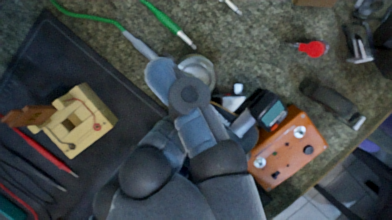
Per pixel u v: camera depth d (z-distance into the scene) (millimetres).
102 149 366
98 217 78
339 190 1371
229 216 72
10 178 376
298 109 324
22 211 394
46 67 327
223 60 334
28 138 351
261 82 345
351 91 352
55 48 320
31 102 342
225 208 74
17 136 357
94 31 318
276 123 231
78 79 334
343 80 346
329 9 316
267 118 214
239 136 250
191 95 93
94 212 80
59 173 378
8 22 310
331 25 322
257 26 321
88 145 364
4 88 334
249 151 259
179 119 92
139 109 349
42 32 313
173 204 70
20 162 360
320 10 316
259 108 209
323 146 329
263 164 330
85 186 386
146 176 72
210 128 88
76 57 324
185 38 315
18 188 385
